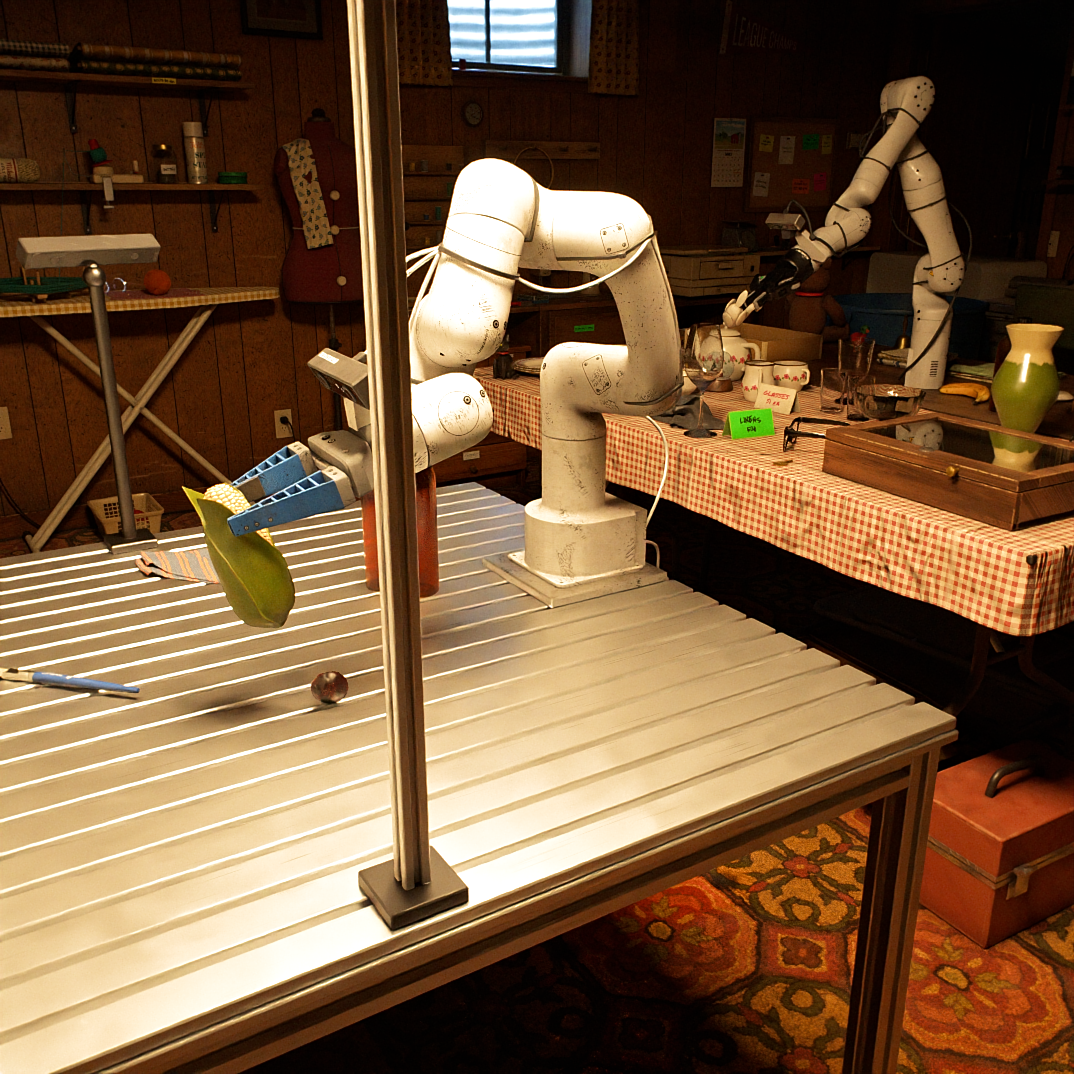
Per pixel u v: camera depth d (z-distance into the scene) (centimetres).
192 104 378.4
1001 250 611.0
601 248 106.7
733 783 89.2
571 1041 162.1
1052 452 176.0
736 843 89.2
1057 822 181.5
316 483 94.4
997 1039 163.0
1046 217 489.1
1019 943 183.2
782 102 519.0
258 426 424.0
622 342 451.3
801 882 198.5
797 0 506.6
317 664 111.7
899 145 242.0
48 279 360.8
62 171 362.7
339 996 70.9
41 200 361.8
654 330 113.7
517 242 104.2
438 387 101.8
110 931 71.9
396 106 58.1
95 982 67.4
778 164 526.7
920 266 263.8
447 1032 163.8
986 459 171.7
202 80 356.4
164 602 126.8
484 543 147.8
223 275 400.4
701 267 458.8
